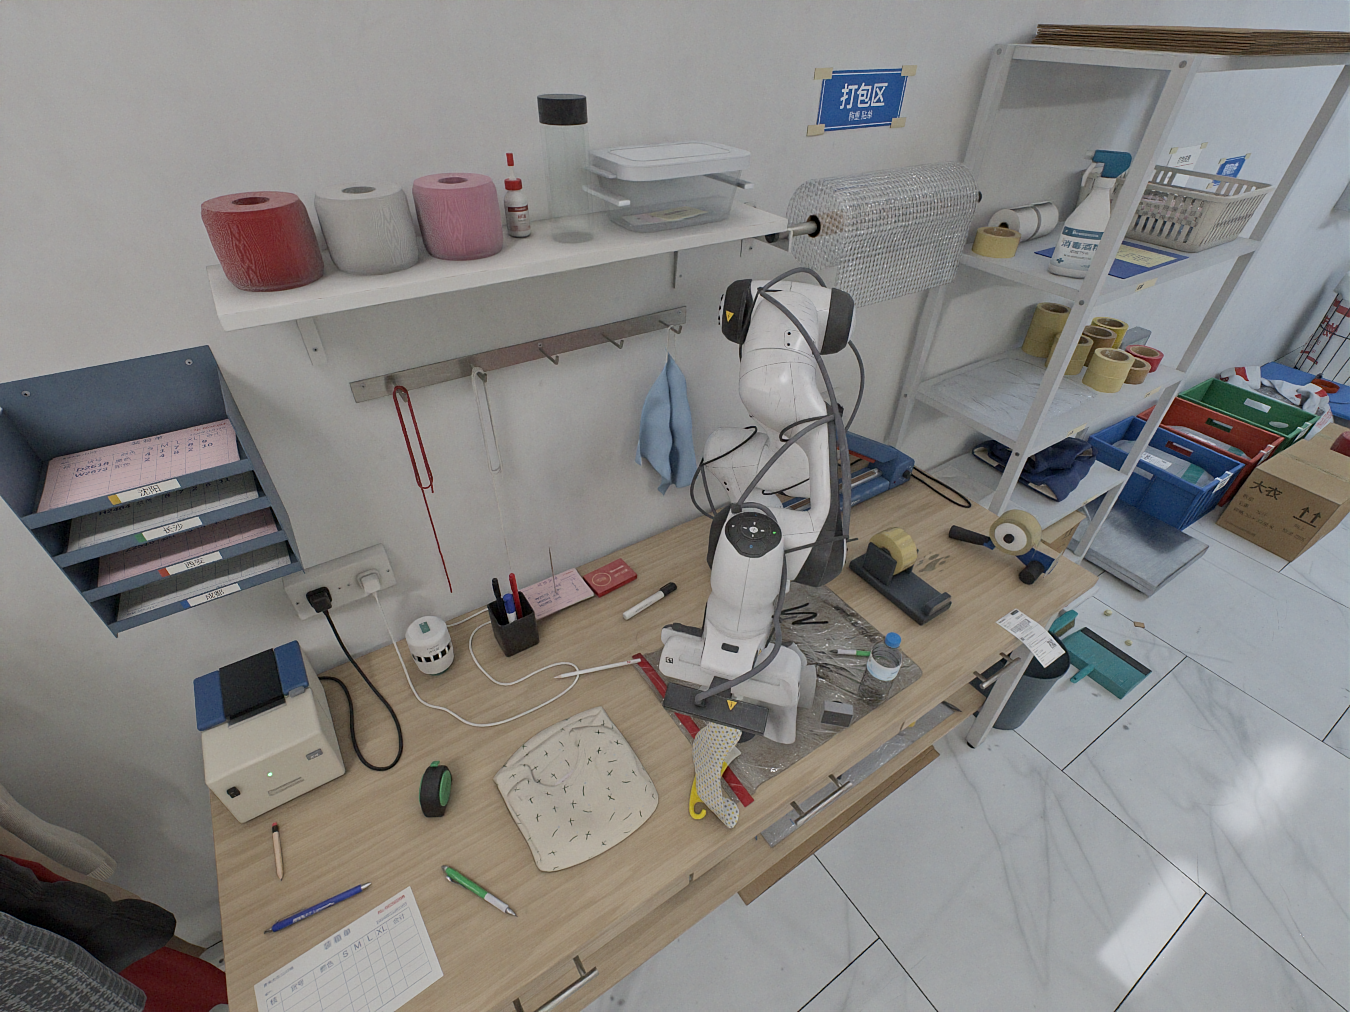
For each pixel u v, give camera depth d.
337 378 0.997
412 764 1.106
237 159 0.793
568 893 0.951
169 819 1.262
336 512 1.115
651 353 1.314
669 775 1.100
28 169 0.700
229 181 0.800
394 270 0.822
